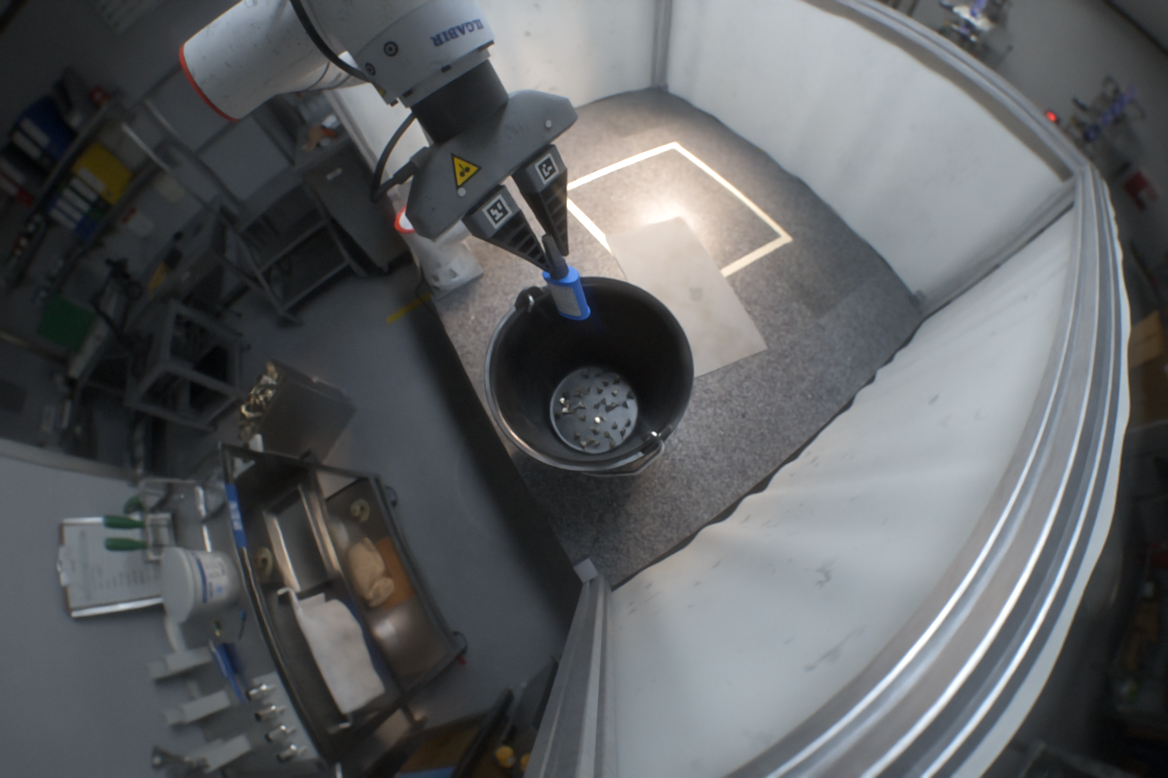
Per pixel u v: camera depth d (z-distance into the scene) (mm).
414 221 187
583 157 1024
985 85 291
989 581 72
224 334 1507
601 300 564
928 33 319
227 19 84
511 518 1327
